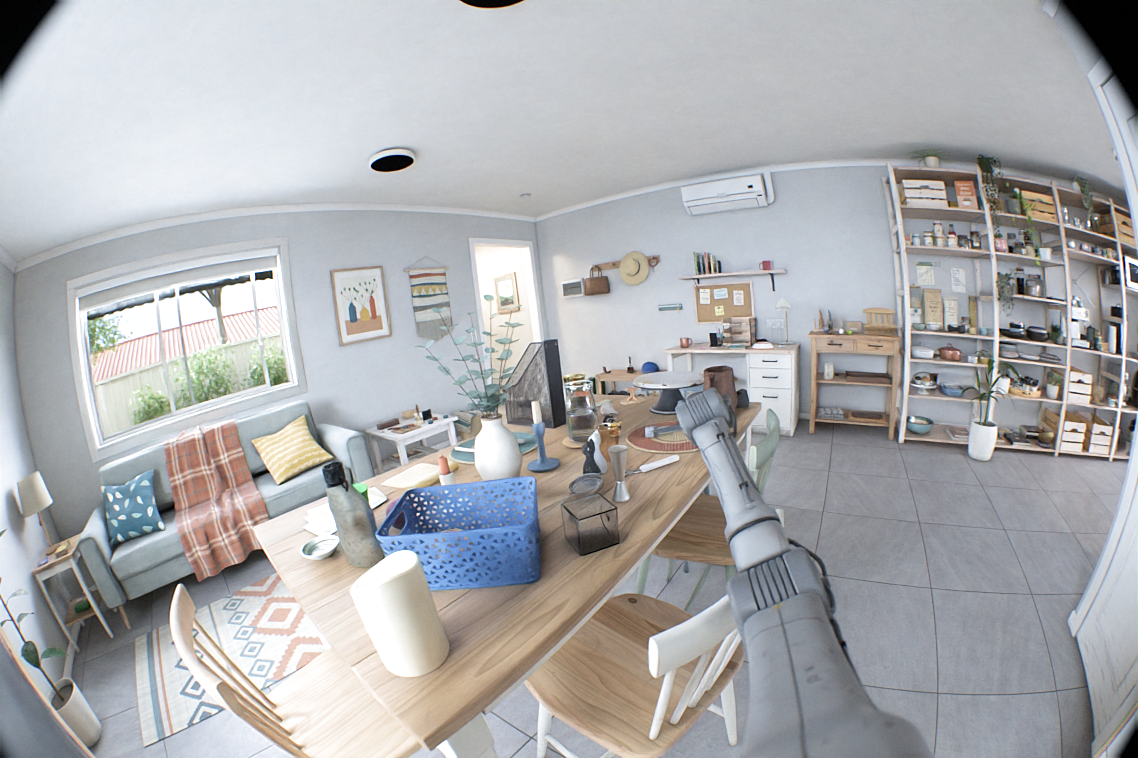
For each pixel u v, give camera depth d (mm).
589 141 2539
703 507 1397
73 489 1314
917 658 867
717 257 3644
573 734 991
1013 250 1580
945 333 2130
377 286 3311
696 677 510
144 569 1316
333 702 670
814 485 2263
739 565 426
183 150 1141
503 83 1614
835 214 2800
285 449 2307
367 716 645
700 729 931
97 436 1545
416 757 904
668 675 454
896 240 2511
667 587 1641
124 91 482
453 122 1968
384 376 3478
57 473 1197
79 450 1375
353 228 3046
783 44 1145
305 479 2223
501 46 1275
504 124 2116
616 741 582
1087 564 612
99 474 1389
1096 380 1251
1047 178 1126
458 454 1342
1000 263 1862
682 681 697
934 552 1330
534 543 630
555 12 1062
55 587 875
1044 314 1635
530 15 1069
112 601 1089
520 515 816
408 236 3500
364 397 3335
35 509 778
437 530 817
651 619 900
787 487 2314
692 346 3734
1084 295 1199
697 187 3342
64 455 1259
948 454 2179
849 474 2295
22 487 709
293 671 1207
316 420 2989
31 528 793
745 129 2249
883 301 2762
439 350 3936
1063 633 481
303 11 692
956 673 715
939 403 2613
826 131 2047
